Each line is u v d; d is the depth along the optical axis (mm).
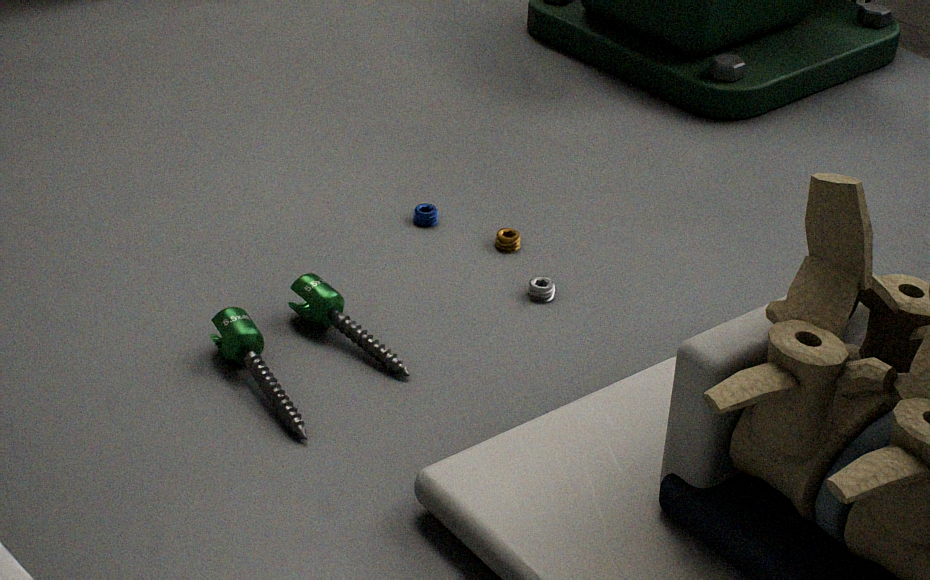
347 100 604
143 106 593
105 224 515
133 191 535
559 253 509
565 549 365
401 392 440
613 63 629
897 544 327
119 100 597
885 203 547
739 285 496
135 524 388
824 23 653
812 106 614
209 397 434
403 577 375
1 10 670
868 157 577
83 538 383
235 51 641
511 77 628
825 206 341
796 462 346
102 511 391
